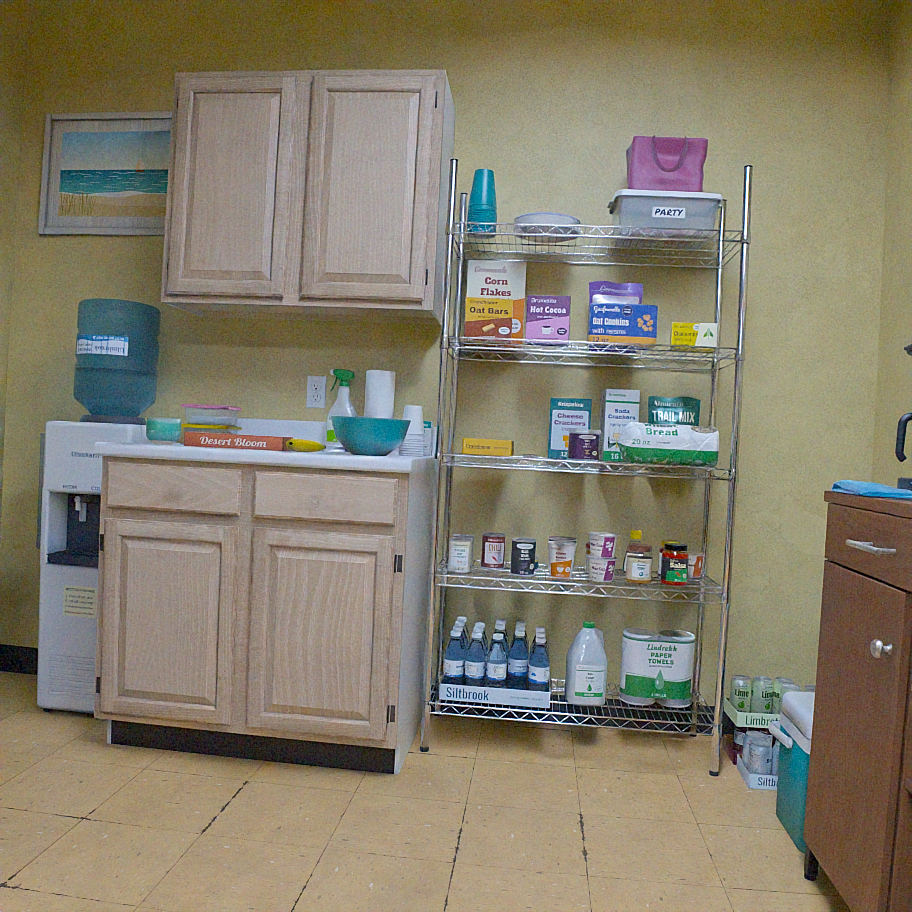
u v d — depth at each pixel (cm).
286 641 215.5
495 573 248.1
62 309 287.8
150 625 219.3
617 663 268.6
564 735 259.7
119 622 221.6
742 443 263.5
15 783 200.9
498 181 270.8
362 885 165.1
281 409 279.6
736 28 261.8
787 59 260.3
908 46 242.0
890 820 133.7
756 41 261.2
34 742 228.1
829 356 260.2
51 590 250.7
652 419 258.0
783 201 261.1
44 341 288.7
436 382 273.8
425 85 240.2
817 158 259.7
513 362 271.0
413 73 242.7
